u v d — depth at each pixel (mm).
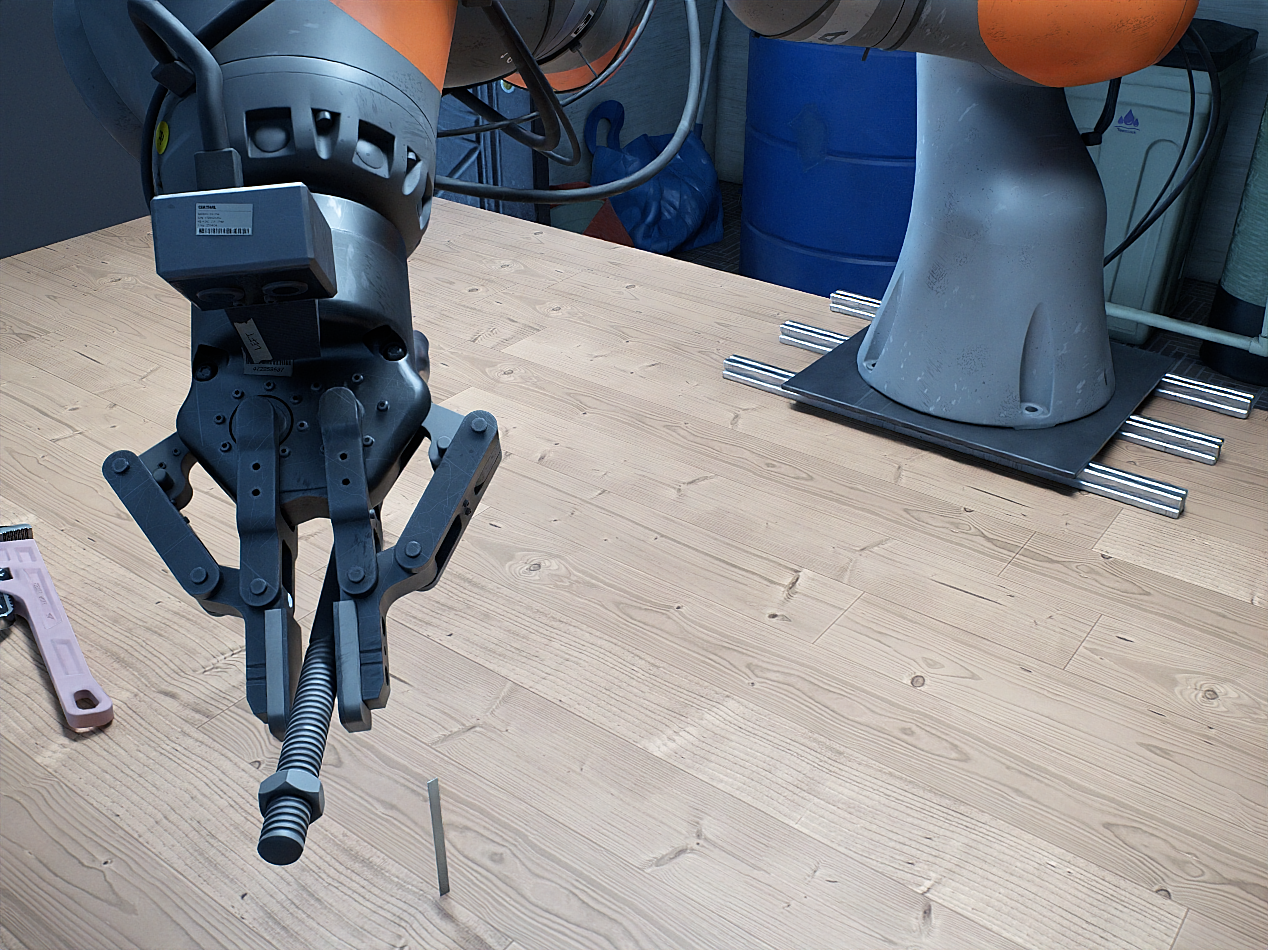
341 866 695
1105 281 3392
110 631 883
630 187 686
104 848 707
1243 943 649
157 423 1160
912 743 782
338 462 394
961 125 1058
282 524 395
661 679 836
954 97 1058
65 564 957
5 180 1516
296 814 330
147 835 716
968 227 1055
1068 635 878
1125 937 653
